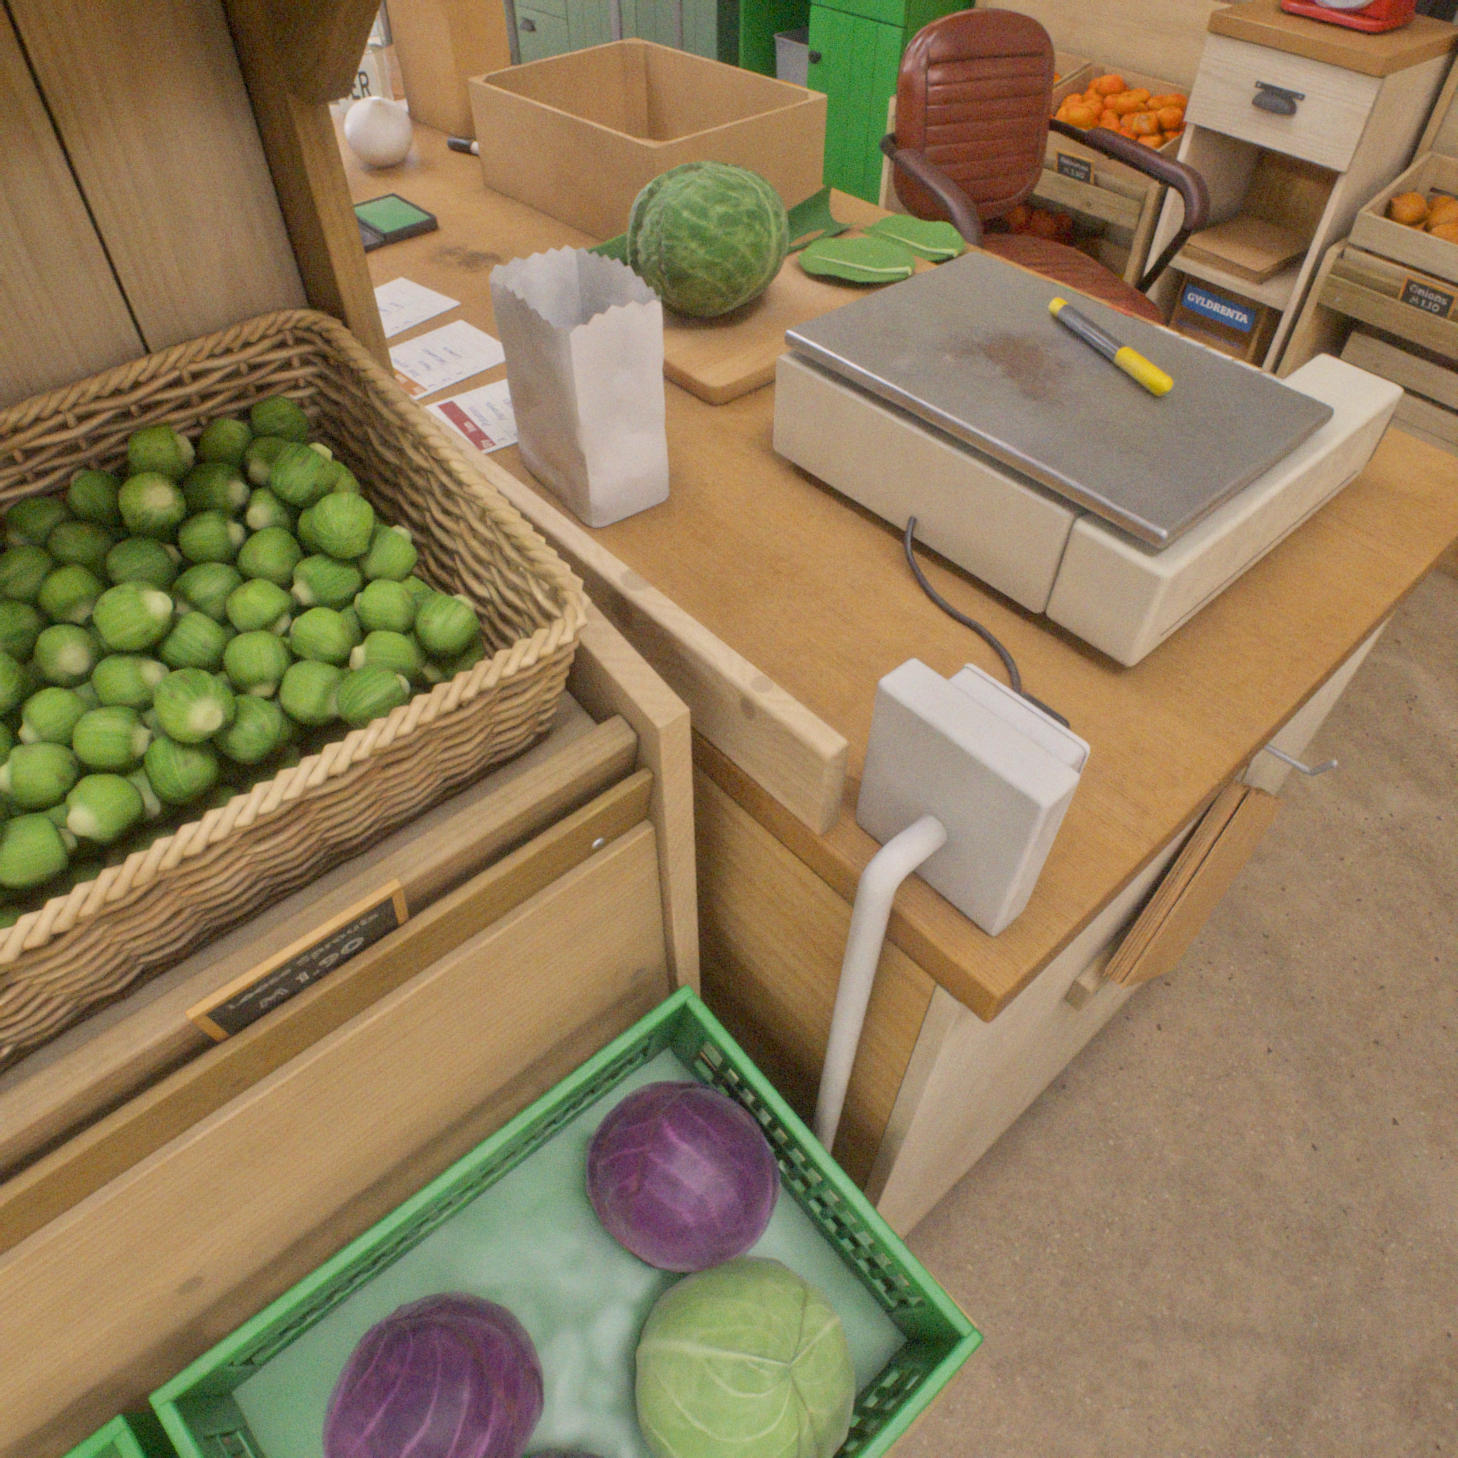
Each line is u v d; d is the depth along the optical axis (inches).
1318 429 27.86
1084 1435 43.16
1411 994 57.48
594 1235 28.86
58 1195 17.64
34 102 18.64
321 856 20.06
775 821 25.04
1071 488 25.40
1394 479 33.99
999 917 21.38
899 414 28.97
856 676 27.39
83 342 21.78
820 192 44.47
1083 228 118.74
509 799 21.04
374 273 44.13
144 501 19.14
